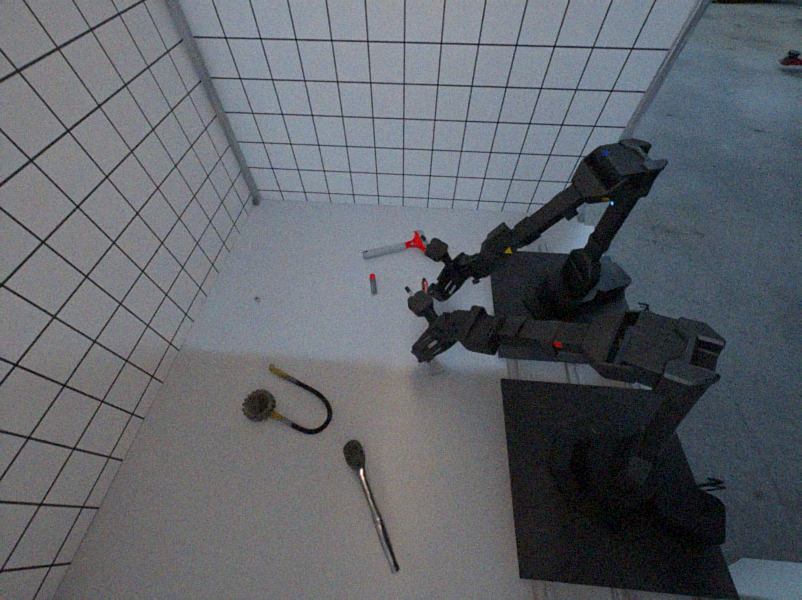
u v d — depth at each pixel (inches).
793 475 56.73
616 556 23.57
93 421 25.66
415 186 44.84
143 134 28.48
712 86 142.62
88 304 24.66
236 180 43.17
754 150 114.13
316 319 36.77
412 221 45.92
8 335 19.89
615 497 23.07
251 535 25.52
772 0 214.48
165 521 26.05
